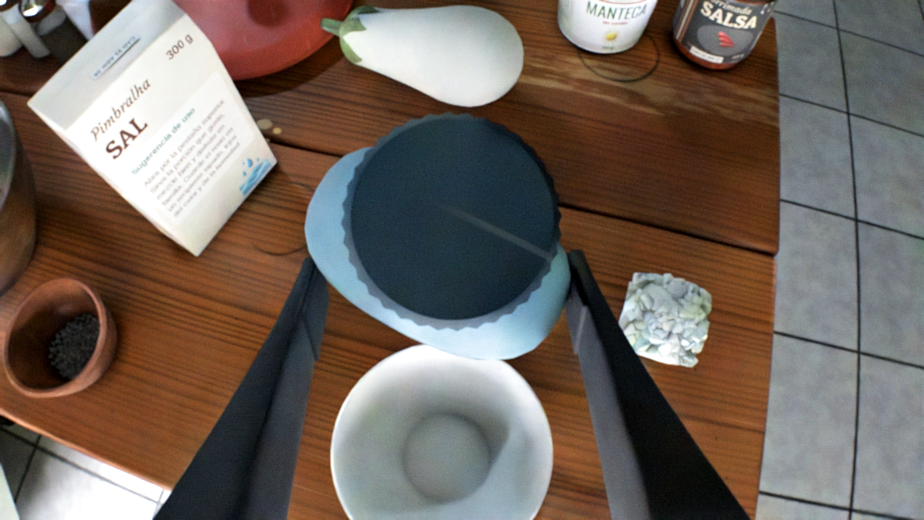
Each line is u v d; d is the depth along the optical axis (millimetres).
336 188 129
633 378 117
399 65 418
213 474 99
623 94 451
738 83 454
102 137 277
